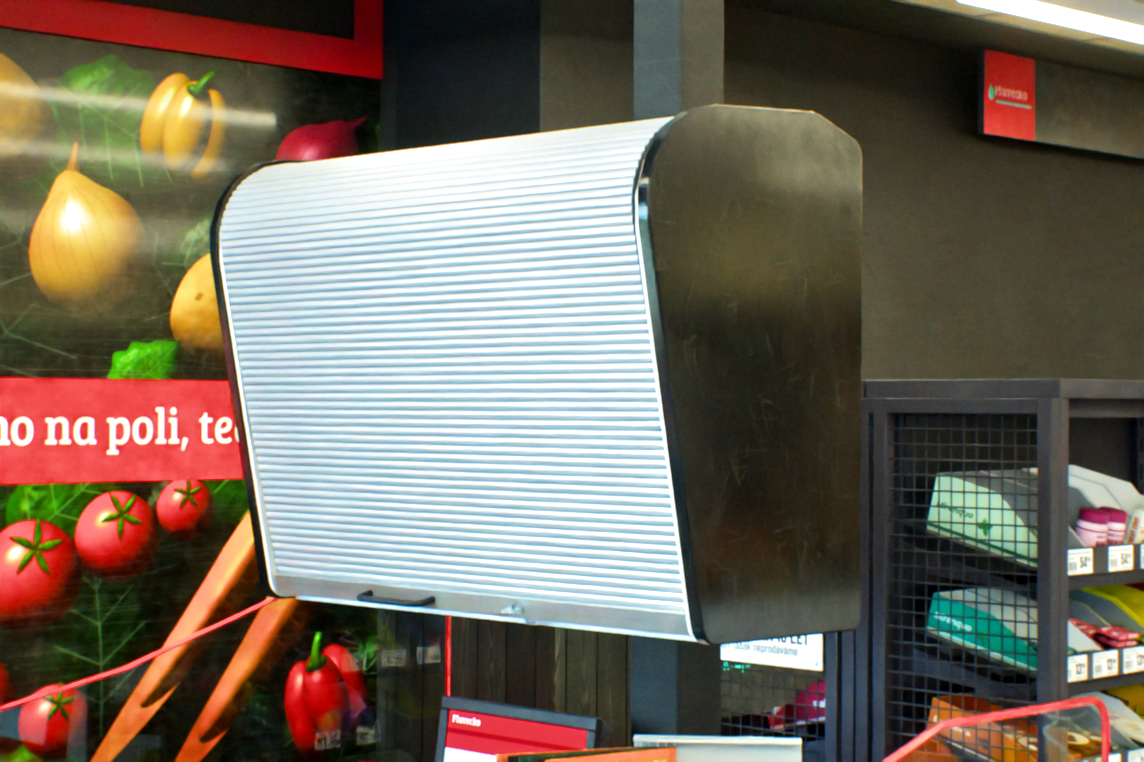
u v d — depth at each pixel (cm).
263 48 592.3
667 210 271.7
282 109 598.4
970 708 362.2
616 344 278.2
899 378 697.0
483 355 296.3
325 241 315.2
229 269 332.6
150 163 568.3
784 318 287.5
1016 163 743.8
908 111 701.1
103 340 558.1
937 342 711.5
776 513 286.2
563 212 280.1
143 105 566.9
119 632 561.0
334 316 317.4
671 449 273.8
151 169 568.5
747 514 282.1
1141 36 601.4
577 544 290.8
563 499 290.9
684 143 274.0
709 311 277.1
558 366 286.3
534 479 294.1
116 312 560.8
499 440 297.4
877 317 689.2
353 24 615.0
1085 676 345.1
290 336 325.6
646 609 283.3
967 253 723.5
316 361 322.3
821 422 292.8
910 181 701.7
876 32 686.9
